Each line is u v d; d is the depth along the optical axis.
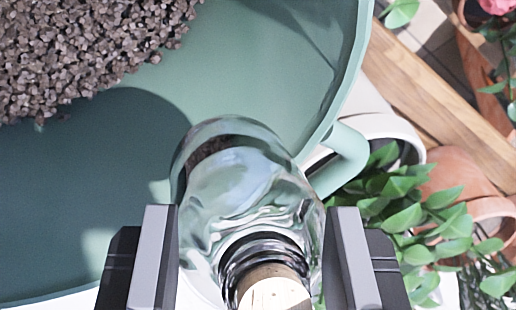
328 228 0.164
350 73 0.243
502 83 0.956
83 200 0.319
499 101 1.412
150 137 0.320
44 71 0.313
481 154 1.041
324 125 0.262
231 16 0.295
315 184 0.315
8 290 0.302
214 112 0.304
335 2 0.233
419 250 0.570
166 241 0.149
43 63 0.313
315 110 0.264
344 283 0.141
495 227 0.993
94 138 0.328
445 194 0.616
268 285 0.142
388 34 0.772
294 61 0.268
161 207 0.160
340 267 0.145
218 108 0.303
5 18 0.282
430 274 0.680
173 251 0.156
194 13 0.308
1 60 0.298
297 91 0.270
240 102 0.295
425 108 0.902
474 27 1.054
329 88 0.255
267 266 0.149
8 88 0.313
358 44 0.232
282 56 0.274
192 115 0.312
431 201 0.620
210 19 0.305
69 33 0.290
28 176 0.323
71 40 0.297
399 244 0.629
